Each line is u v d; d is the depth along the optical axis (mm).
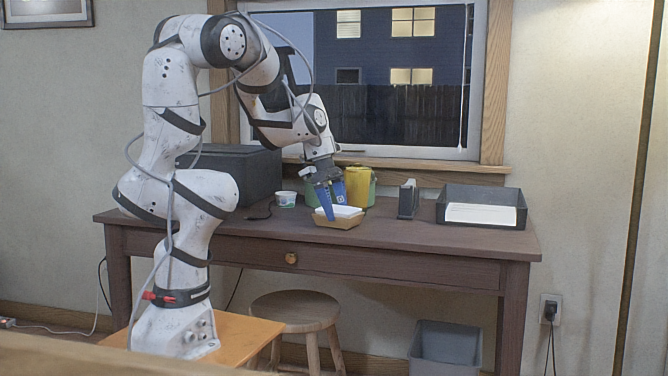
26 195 2463
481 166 1809
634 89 1681
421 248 1333
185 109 1032
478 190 1815
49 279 2511
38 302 2556
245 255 1524
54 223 2444
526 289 1300
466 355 1817
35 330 2473
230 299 2207
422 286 1391
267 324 1262
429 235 1412
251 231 1462
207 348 1121
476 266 1339
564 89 1738
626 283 1570
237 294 2229
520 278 1299
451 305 1973
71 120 2318
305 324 1533
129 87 2206
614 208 1757
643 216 1736
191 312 1106
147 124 1038
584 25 1690
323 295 1752
